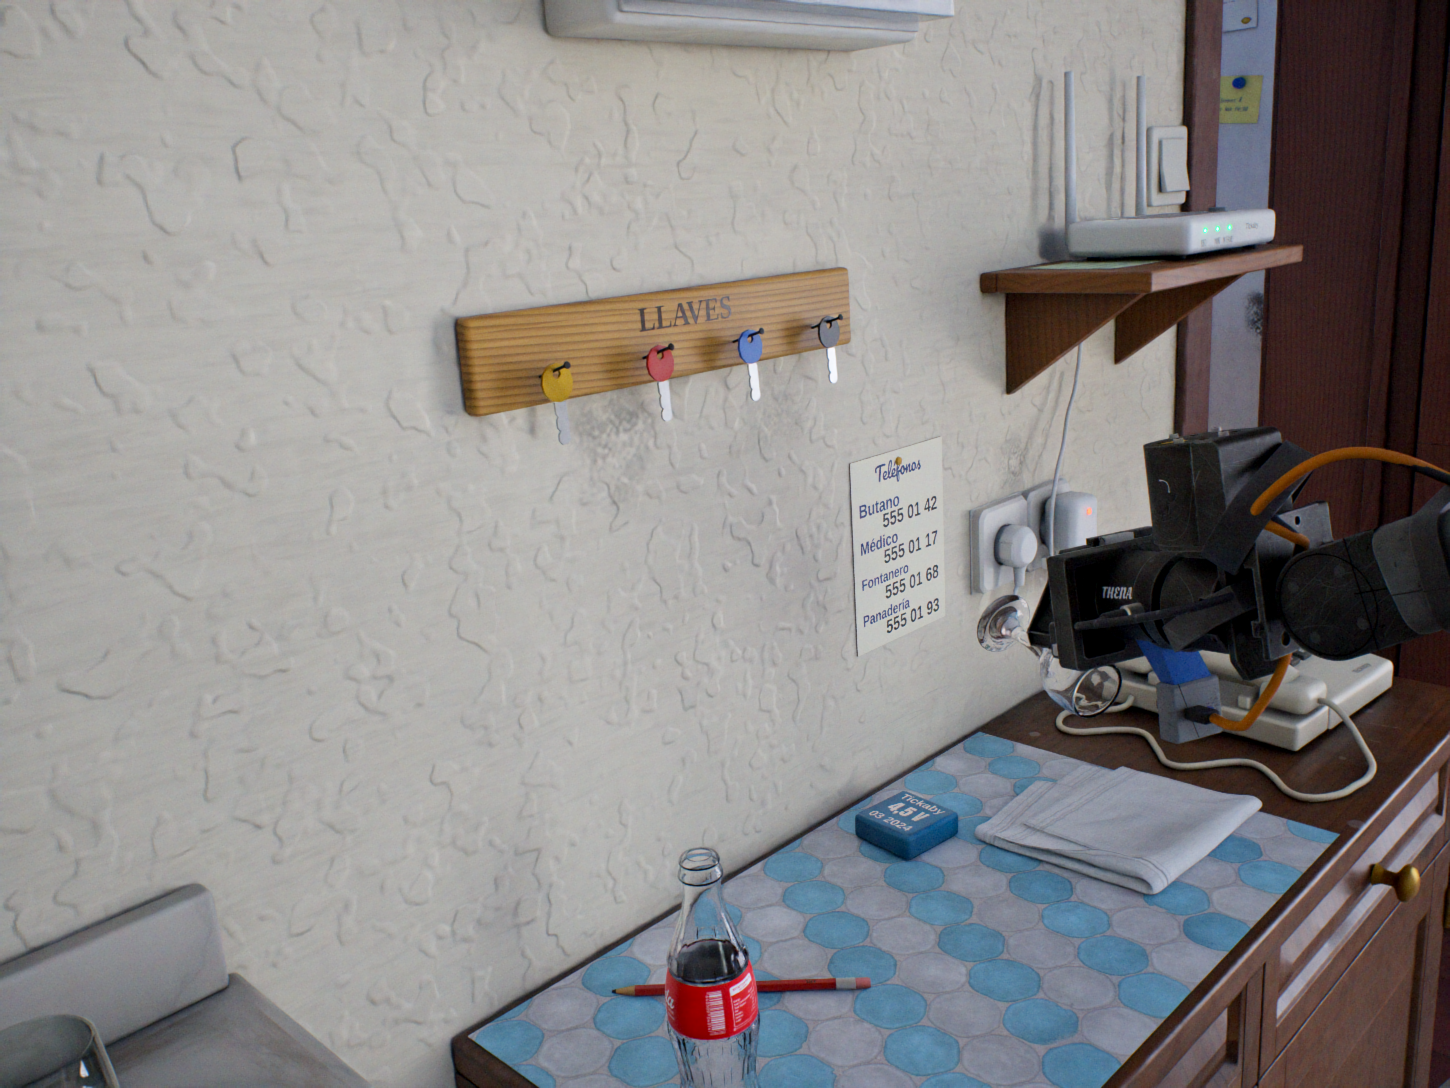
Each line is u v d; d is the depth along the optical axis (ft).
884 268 3.416
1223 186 8.469
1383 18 6.549
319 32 2.203
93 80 1.957
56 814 2.072
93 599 2.066
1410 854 3.935
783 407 3.204
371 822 2.505
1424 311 6.743
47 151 1.925
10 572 1.971
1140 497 4.688
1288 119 6.986
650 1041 2.652
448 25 2.379
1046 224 3.964
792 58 3.050
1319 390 7.211
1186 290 4.157
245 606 2.254
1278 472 2.236
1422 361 6.821
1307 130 6.931
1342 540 2.074
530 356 2.565
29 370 1.950
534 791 2.794
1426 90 6.489
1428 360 6.616
